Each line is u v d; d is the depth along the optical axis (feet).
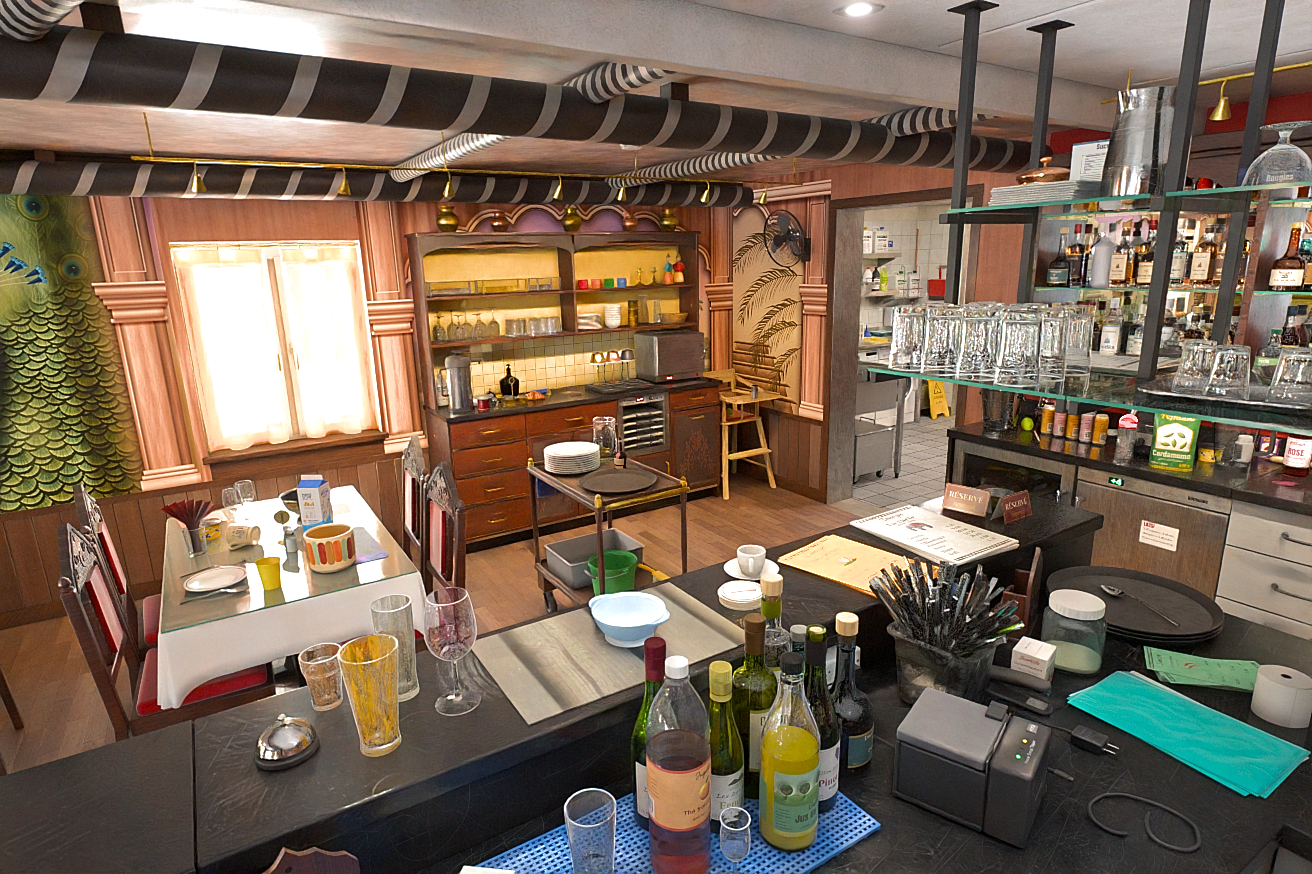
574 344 16.789
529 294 15.194
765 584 3.835
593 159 13.337
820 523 16.091
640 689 3.956
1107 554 9.973
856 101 8.821
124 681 10.625
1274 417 3.914
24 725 9.618
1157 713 4.435
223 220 12.809
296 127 9.511
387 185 13.208
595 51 4.897
